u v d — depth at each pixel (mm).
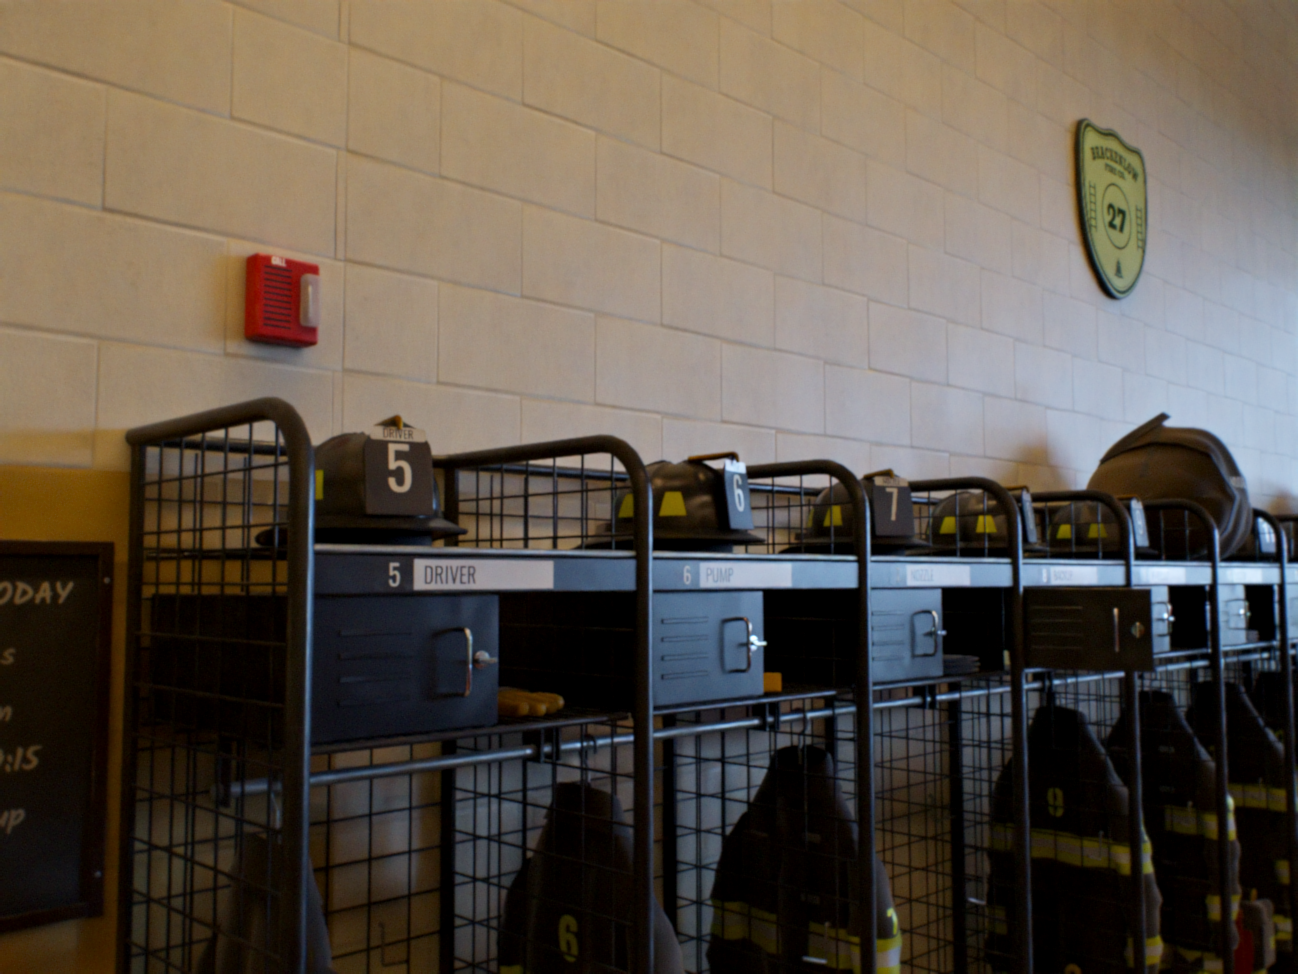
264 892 1604
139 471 1836
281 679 1533
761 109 3017
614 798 2038
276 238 2060
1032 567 2749
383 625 1579
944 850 3414
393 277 2222
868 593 2272
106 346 1849
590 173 2589
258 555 1668
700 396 2796
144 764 1854
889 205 3400
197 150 1970
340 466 1710
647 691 1849
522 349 2429
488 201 2389
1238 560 4233
